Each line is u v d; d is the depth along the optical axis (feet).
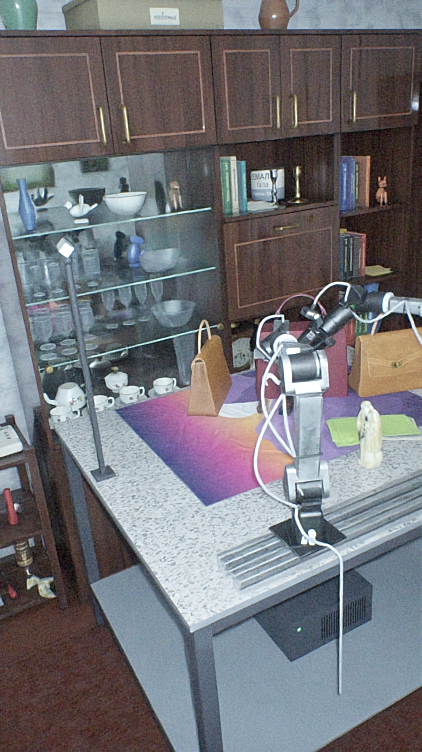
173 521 5.066
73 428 6.828
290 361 4.001
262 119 7.362
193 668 4.291
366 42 7.765
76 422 6.966
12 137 6.045
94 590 7.588
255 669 6.308
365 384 6.948
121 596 7.453
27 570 8.703
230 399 7.219
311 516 4.313
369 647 6.456
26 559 8.753
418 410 6.584
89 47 6.146
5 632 8.071
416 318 9.704
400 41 8.023
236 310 8.025
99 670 7.360
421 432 6.137
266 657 6.439
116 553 8.259
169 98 6.714
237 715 5.833
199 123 6.977
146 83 6.540
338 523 4.788
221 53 6.854
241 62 7.006
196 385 6.734
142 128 6.666
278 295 8.296
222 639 6.709
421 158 8.830
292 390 4.011
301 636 6.294
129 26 6.469
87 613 8.277
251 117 7.281
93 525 7.933
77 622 8.138
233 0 8.221
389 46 7.960
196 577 4.414
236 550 4.459
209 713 4.406
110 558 8.234
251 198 8.931
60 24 7.262
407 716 6.493
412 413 6.529
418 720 6.441
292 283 8.353
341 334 6.747
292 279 8.332
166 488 5.540
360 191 9.044
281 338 4.558
